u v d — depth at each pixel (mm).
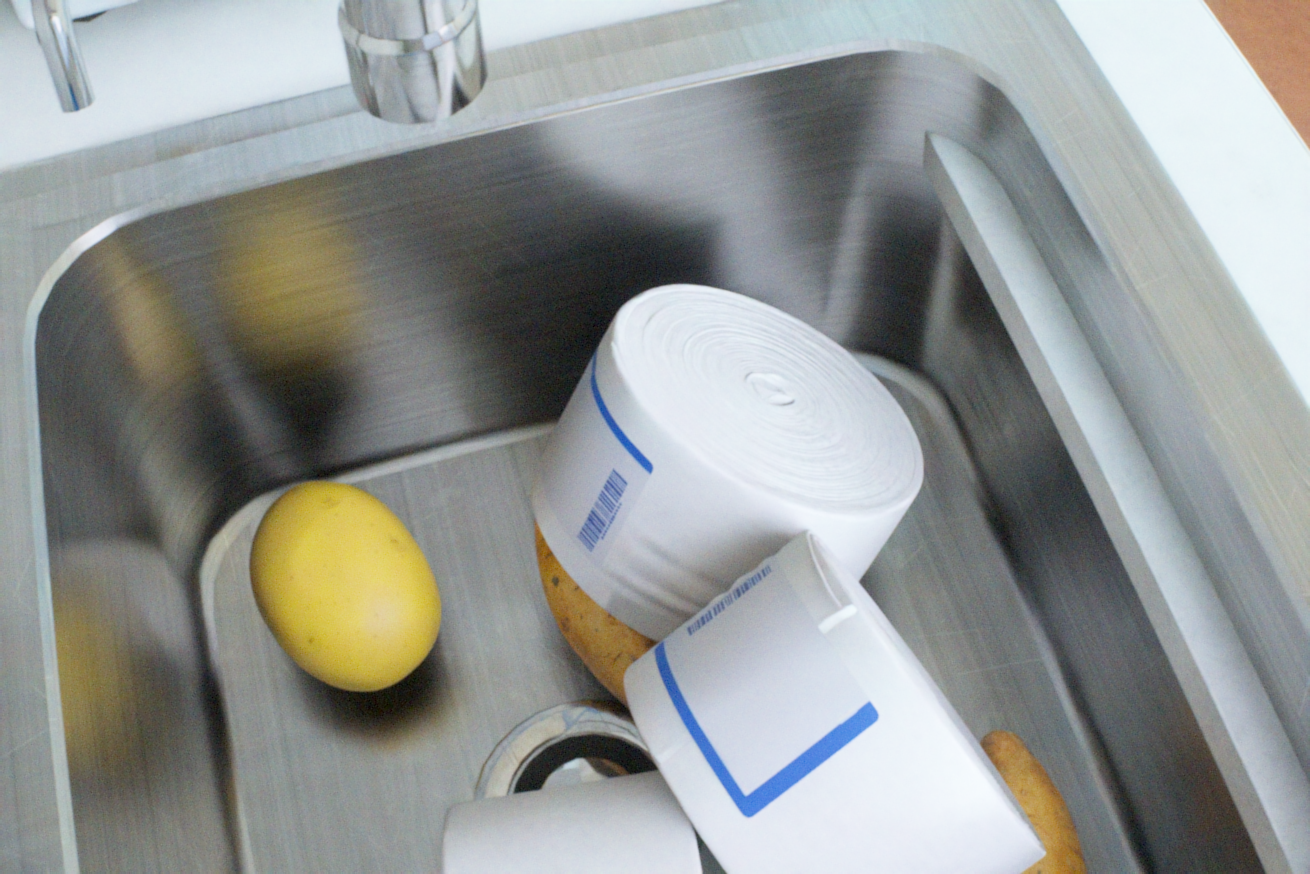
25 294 530
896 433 602
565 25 596
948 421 692
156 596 594
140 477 611
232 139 566
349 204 575
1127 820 587
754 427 562
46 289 534
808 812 452
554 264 628
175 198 552
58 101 469
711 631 492
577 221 613
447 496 683
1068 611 611
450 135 565
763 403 575
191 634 632
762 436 559
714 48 582
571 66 579
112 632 522
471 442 695
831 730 453
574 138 580
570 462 576
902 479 578
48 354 534
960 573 653
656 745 474
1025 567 645
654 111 580
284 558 599
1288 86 1772
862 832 451
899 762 449
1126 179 540
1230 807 509
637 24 589
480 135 567
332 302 611
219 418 640
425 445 691
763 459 549
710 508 539
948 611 643
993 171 595
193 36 603
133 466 605
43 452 501
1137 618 554
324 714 628
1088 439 529
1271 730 467
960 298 652
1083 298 547
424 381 660
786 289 677
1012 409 627
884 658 454
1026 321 558
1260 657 474
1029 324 556
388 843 597
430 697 631
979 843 457
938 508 670
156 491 624
